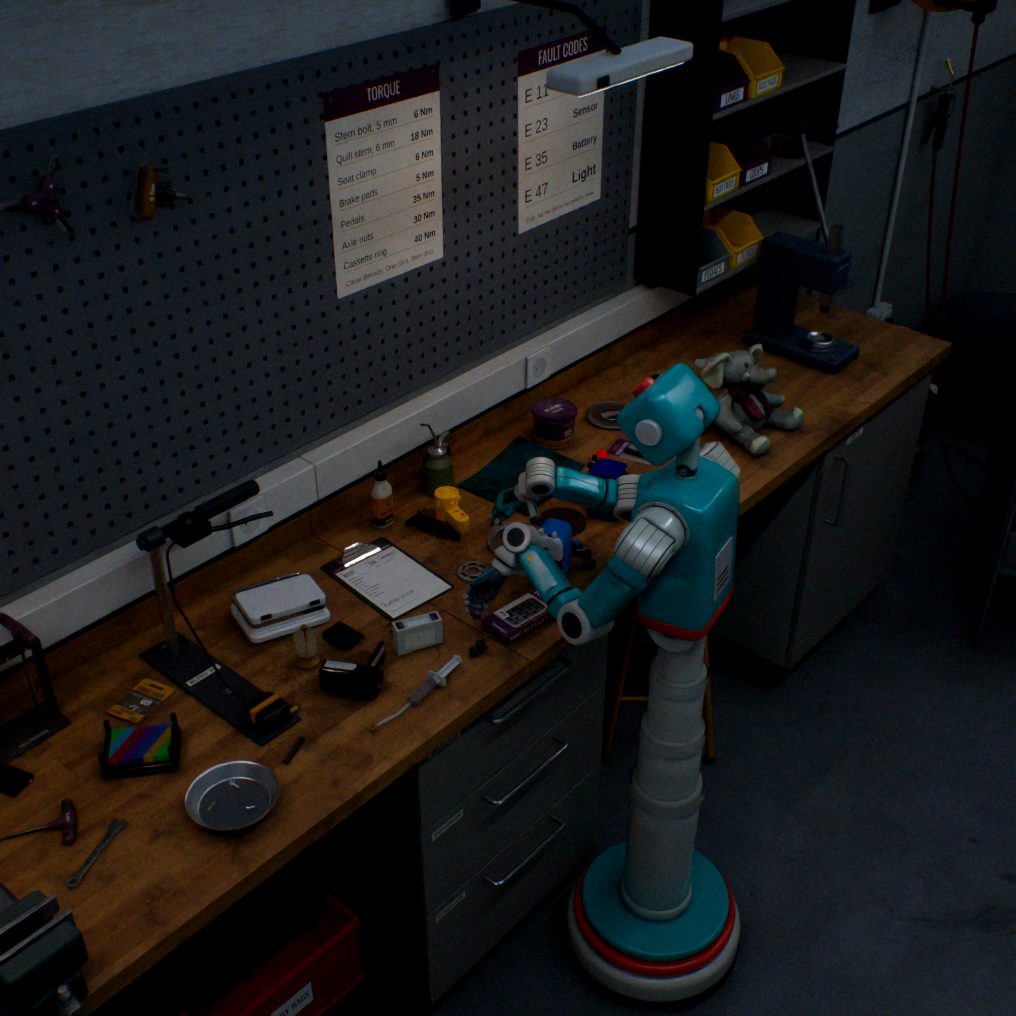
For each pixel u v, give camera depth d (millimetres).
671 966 2694
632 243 3221
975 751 3414
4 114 1834
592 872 2868
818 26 3312
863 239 4296
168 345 2199
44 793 2053
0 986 1597
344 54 2251
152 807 2030
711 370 2994
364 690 2237
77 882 1894
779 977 2818
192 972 2617
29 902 1674
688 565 2198
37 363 2014
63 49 1865
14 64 1817
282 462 2550
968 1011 2751
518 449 2966
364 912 2597
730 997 2774
